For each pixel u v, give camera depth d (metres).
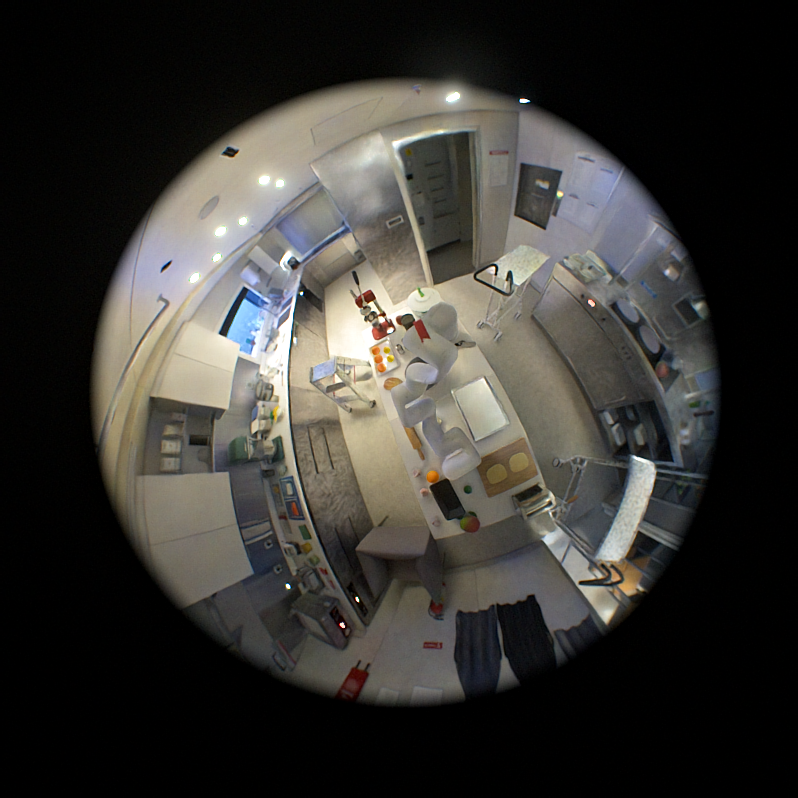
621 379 0.665
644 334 0.407
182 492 0.338
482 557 1.138
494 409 0.835
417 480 0.874
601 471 0.914
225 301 1.224
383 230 1.240
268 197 0.501
